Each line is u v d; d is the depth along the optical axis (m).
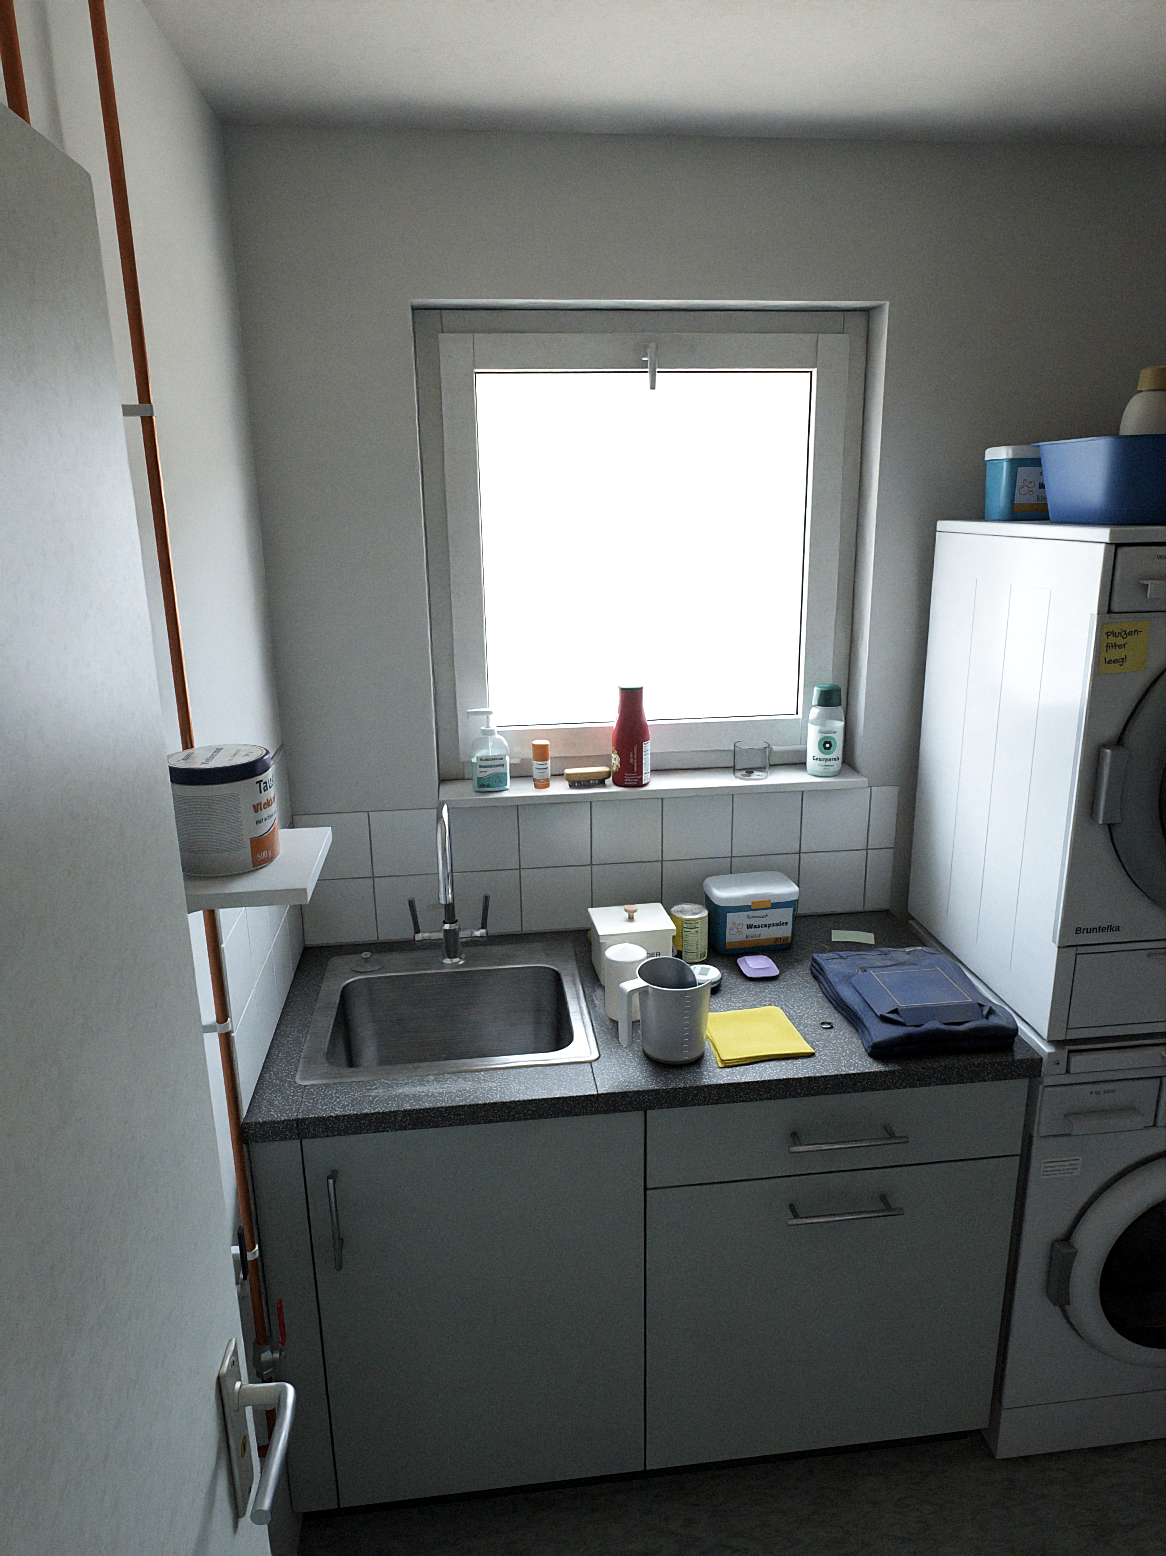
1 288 0.539
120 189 1.032
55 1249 0.560
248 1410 0.931
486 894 2.001
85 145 1.052
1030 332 1.947
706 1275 1.710
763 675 2.168
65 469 0.610
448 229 1.782
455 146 1.749
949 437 1.982
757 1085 1.597
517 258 1.807
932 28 1.388
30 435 0.566
